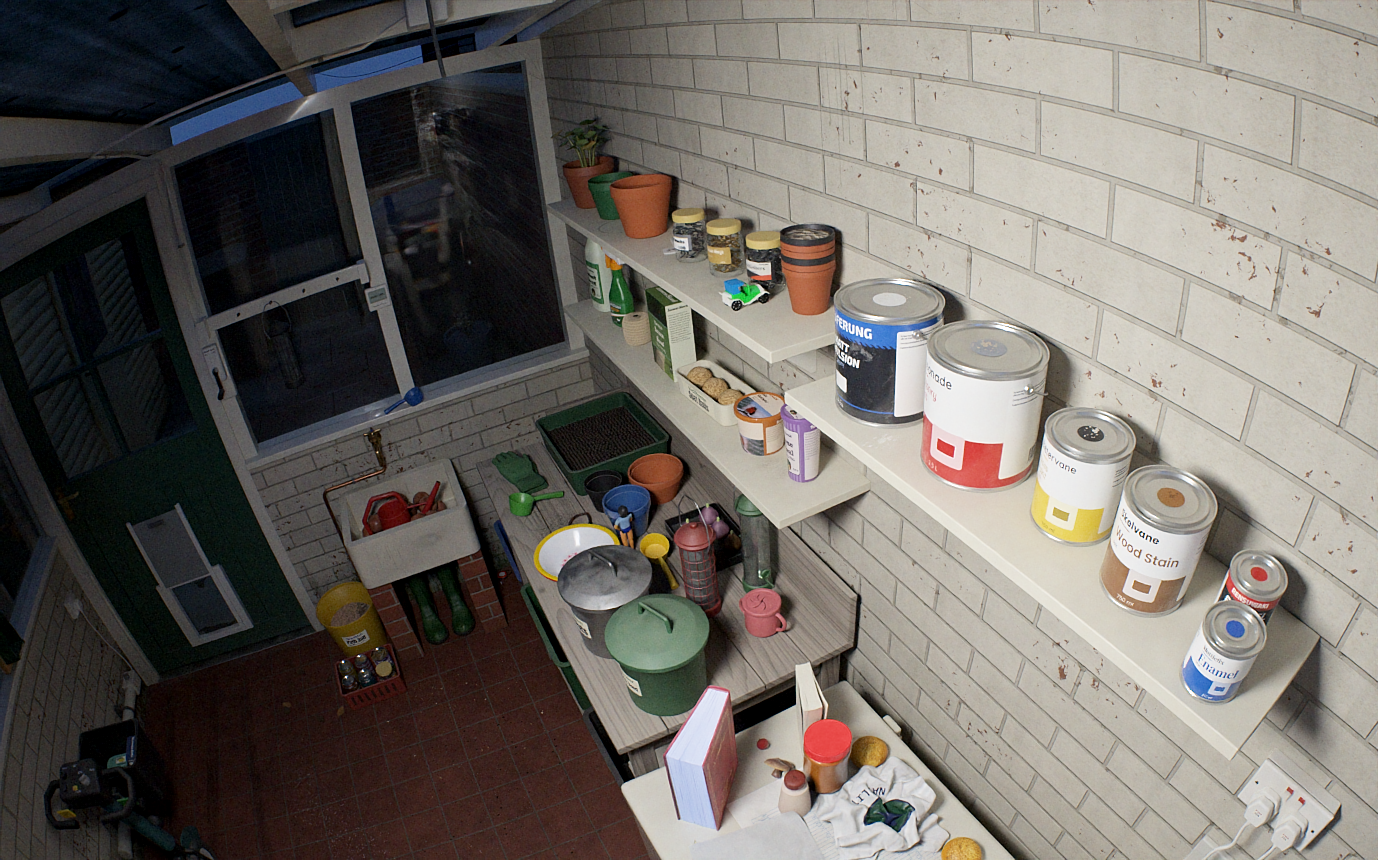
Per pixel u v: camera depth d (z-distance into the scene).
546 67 2.354
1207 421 0.674
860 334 0.948
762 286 1.339
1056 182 0.774
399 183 5.874
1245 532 0.651
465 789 2.203
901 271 1.100
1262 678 0.542
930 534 1.240
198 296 2.119
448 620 2.925
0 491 2.295
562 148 2.455
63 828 1.097
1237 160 0.541
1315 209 0.476
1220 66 0.514
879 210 1.097
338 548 2.771
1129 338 0.750
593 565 1.555
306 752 2.300
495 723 2.457
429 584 3.051
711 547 1.598
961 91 0.854
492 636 2.839
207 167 4.916
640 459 2.104
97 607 2.260
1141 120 0.631
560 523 2.019
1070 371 0.852
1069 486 0.729
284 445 2.504
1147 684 0.590
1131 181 0.675
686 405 1.660
